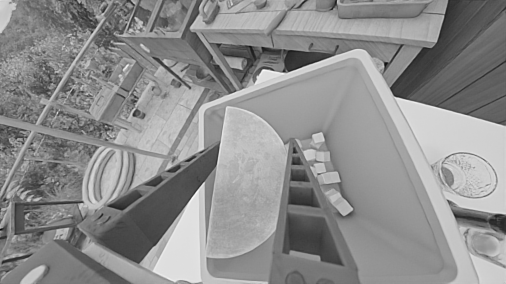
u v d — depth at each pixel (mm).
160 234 77
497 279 236
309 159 356
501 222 134
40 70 12009
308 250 57
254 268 172
